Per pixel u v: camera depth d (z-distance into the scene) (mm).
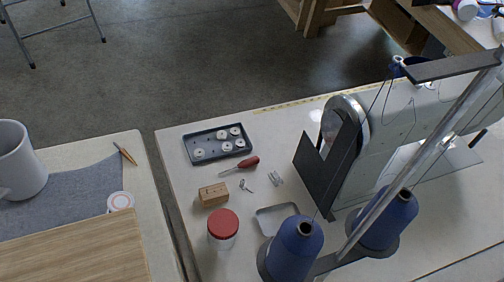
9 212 640
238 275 752
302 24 2611
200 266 755
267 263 553
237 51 2413
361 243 605
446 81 788
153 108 2024
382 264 802
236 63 2337
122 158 736
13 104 1930
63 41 2281
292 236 483
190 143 944
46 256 158
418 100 740
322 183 823
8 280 150
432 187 947
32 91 2000
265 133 997
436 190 943
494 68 281
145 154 753
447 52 2050
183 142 947
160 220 664
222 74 2258
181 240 1576
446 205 918
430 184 953
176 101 2075
